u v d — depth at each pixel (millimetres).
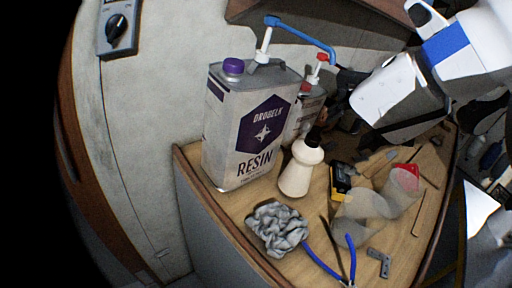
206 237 490
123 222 429
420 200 626
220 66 366
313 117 626
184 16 331
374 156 743
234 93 323
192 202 471
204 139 412
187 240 702
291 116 569
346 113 777
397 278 384
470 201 644
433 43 189
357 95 272
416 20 213
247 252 346
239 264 397
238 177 445
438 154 929
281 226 399
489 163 2456
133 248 492
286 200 483
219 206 409
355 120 778
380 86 248
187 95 436
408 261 428
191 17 343
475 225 542
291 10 519
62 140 225
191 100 452
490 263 409
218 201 418
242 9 357
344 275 369
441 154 941
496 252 450
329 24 667
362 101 273
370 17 829
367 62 1066
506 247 471
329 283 347
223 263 475
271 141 465
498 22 132
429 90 211
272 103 393
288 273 344
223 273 519
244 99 337
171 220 603
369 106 273
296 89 429
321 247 411
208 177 448
